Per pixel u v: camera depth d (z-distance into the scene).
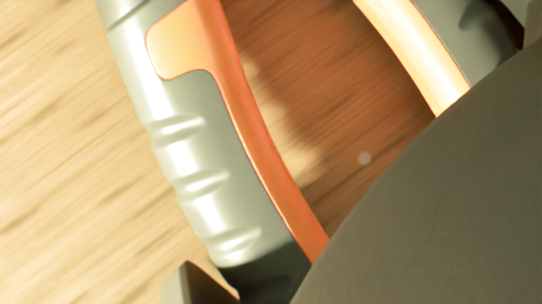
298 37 0.168
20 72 0.150
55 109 0.154
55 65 0.152
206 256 0.171
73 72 0.154
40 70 0.152
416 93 0.180
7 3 0.147
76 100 0.155
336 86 0.173
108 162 0.160
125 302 0.167
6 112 0.151
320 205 0.178
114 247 0.164
